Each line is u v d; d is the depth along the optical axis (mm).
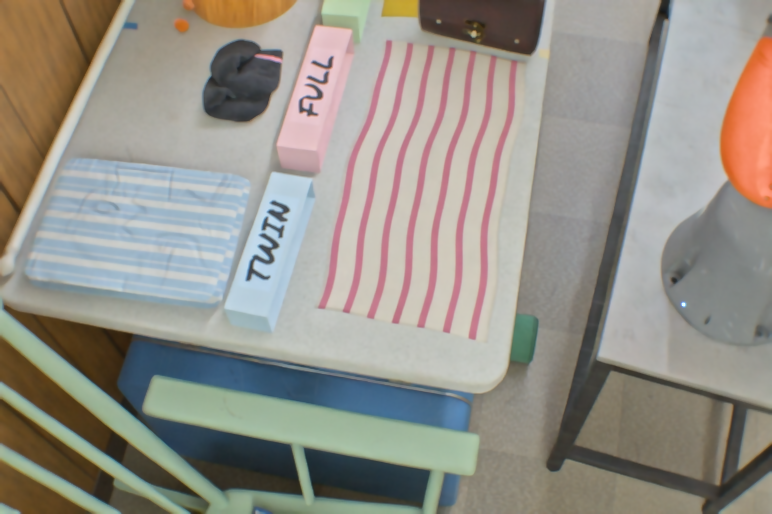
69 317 1228
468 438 1187
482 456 1841
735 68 1542
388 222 1259
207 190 1253
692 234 1269
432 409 1436
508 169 1295
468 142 1323
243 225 1268
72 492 1063
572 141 2228
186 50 1440
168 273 1189
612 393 1896
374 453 1183
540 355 1947
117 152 1343
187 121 1366
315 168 1298
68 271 1197
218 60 1389
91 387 1093
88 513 1715
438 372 1146
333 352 1166
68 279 1192
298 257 1238
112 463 1135
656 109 1501
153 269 1193
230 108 1344
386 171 1302
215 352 1498
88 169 1280
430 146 1322
